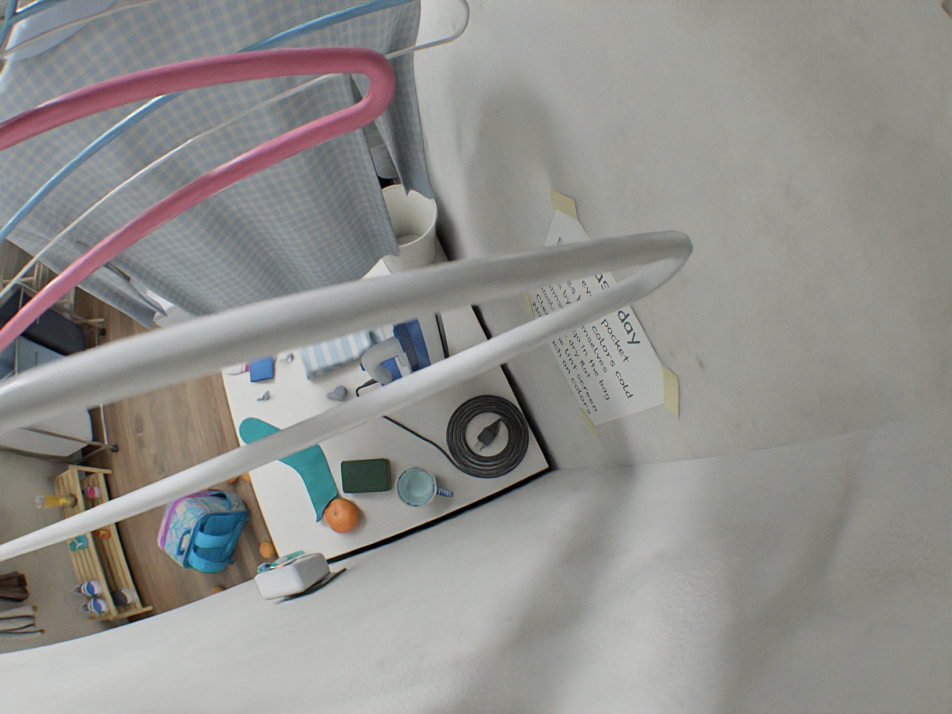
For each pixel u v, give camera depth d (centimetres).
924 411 8.5
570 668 9.8
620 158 23.4
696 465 26.4
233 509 143.2
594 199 28.7
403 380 10.5
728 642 7.0
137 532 149.3
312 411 82.4
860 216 9.7
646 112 19.0
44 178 20.5
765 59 10.5
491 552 32.7
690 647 7.8
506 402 82.5
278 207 41.9
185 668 18.4
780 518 11.4
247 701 12.5
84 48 14.4
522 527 38.0
